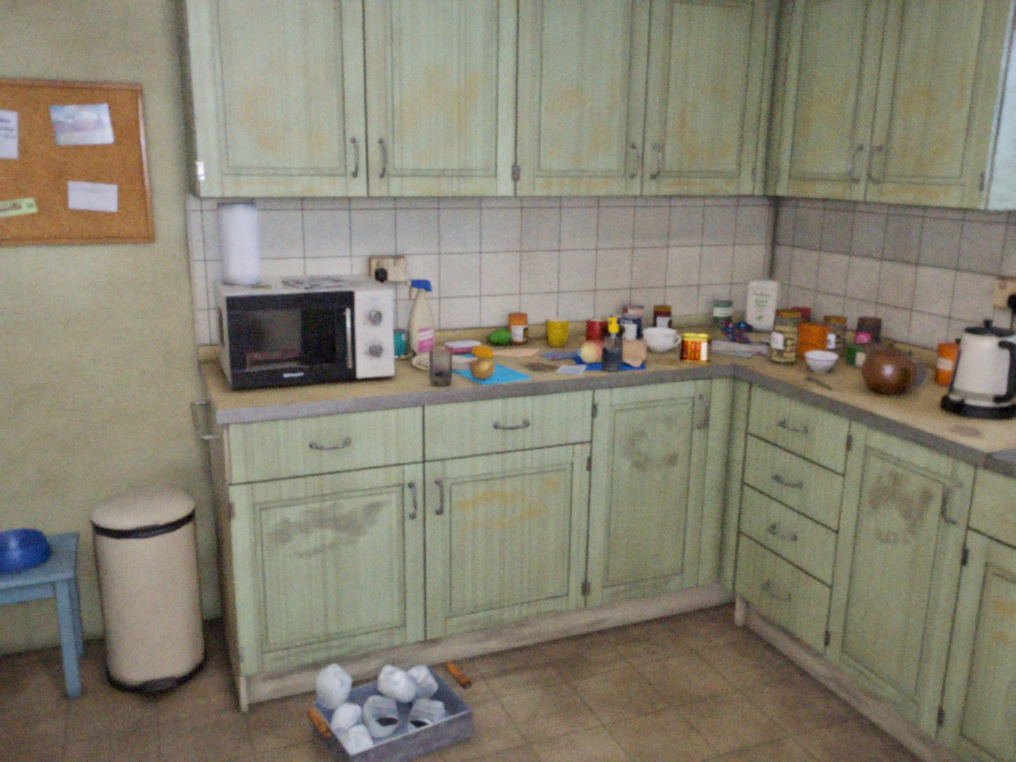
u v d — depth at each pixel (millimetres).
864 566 2447
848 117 2740
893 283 3033
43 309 2633
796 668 2801
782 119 3010
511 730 2478
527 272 3194
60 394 2704
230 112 2405
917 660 2304
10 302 2596
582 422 2727
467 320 3148
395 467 2525
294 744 2408
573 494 2776
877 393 2551
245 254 2562
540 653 2862
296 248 2864
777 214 3553
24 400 2670
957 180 2406
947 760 2308
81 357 2702
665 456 2880
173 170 2679
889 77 2581
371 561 2566
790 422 2675
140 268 2707
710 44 2909
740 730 2494
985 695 2122
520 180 2765
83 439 2759
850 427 2457
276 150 2472
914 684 2320
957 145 2393
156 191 2674
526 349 3061
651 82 2858
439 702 2462
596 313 3341
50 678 2697
